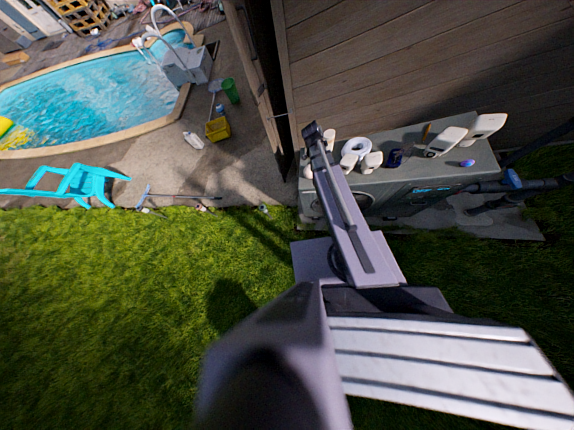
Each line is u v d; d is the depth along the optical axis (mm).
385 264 377
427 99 1112
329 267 544
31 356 2065
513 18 834
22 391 1940
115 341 1863
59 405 1777
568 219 1233
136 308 1911
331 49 907
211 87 3371
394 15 813
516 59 956
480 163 839
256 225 1899
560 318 1107
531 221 1273
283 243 1705
